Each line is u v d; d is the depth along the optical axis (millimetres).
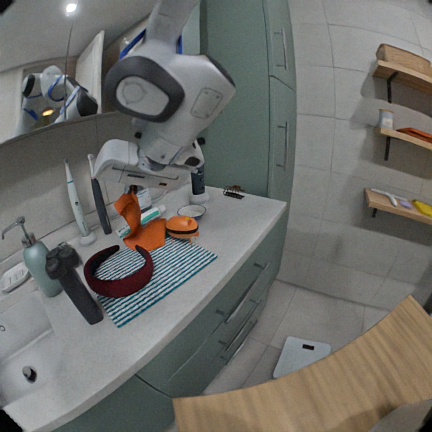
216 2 492
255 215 609
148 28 191
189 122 250
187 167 397
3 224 274
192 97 221
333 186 978
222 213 627
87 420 107
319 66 734
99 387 143
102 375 164
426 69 267
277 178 812
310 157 996
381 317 911
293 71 776
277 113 666
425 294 713
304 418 96
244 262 491
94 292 310
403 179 701
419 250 721
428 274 687
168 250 449
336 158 909
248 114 694
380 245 901
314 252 1198
